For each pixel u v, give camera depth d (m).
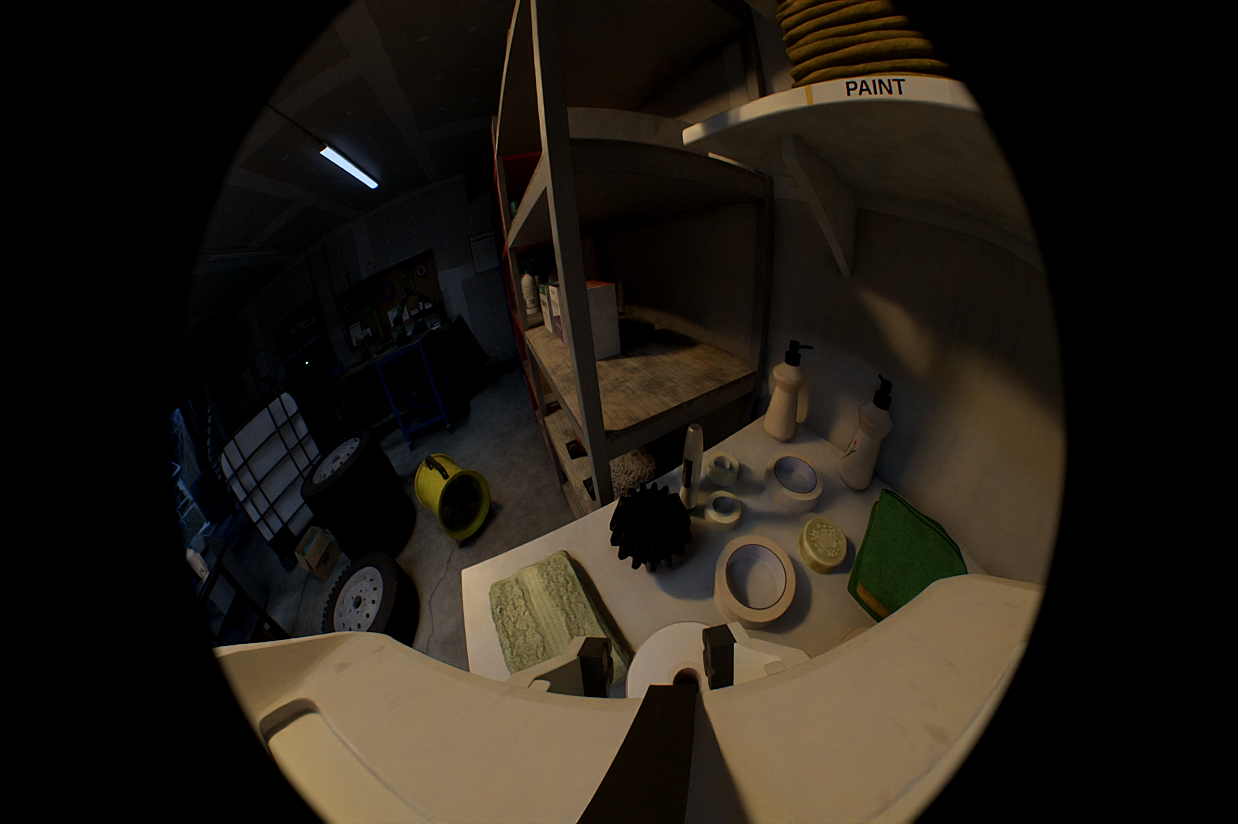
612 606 0.277
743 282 0.537
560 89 0.181
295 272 1.413
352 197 1.325
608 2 0.164
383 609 0.772
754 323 0.517
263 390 1.485
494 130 0.664
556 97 0.185
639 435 0.455
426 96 0.789
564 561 0.305
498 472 1.872
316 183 0.737
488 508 1.464
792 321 0.453
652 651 0.181
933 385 0.211
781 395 0.431
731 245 0.527
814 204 0.209
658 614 0.263
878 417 0.272
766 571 0.278
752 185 0.350
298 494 1.125
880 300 0.268
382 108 0.635
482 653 0.228
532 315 1.404
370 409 2.467
